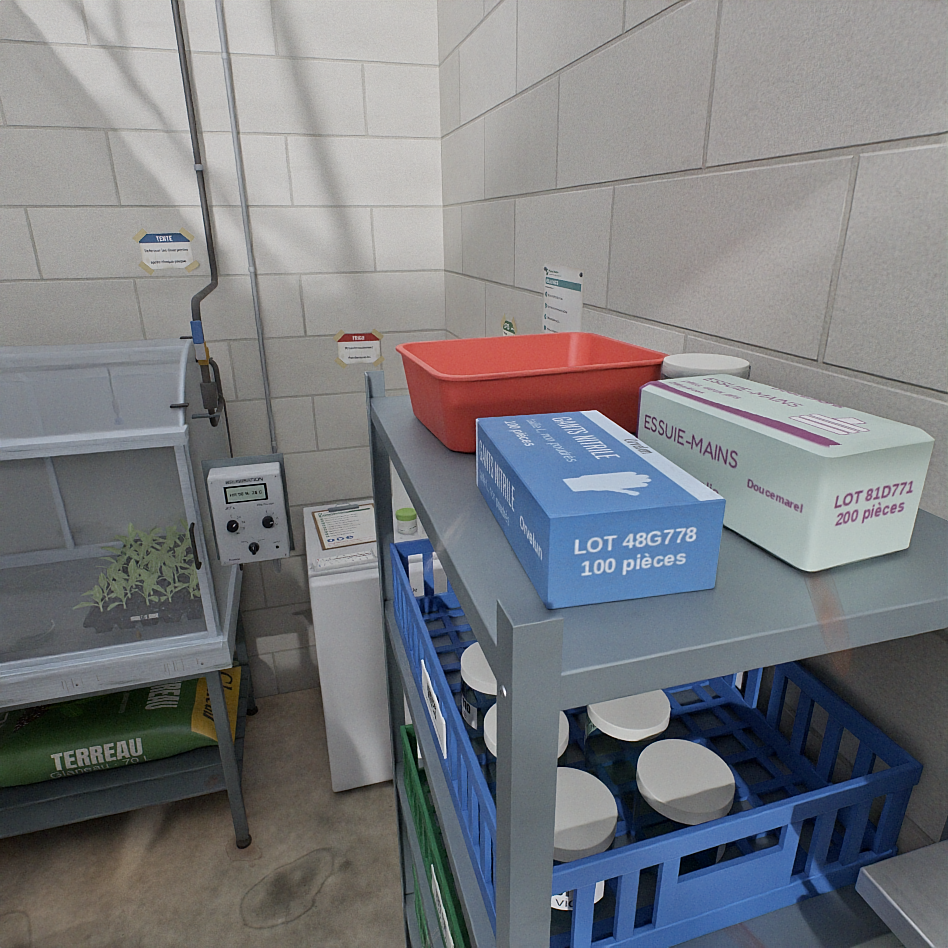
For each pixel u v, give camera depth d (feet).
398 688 3.912
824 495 1.487
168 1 6.067
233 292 7.054
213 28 6.229
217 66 6.339
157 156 6.449
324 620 6.409
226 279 6.992
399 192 7.181
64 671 5.341
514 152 4.984
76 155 6.265
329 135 6.805
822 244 2.233
